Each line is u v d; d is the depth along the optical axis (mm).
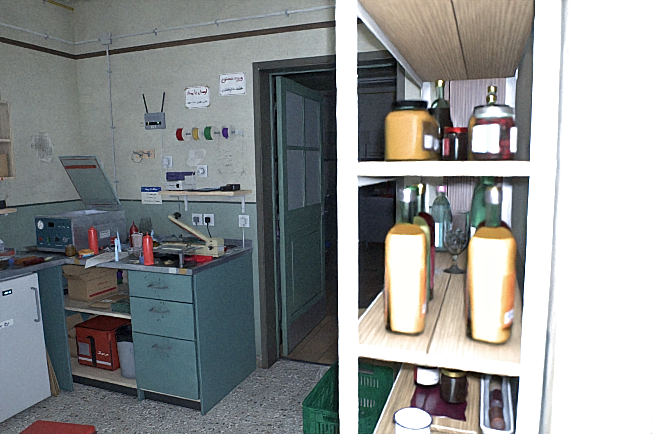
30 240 3129
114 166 3405
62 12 3295
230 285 2833
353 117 729
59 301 2779
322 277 4103
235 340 2909
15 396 2492
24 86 3041
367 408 2615
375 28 936
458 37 1061
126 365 2825
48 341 2862
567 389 585
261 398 2787
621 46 517
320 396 2371
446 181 1737
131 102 3298
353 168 739
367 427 2047
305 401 2195
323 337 3765
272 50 2877
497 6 842
